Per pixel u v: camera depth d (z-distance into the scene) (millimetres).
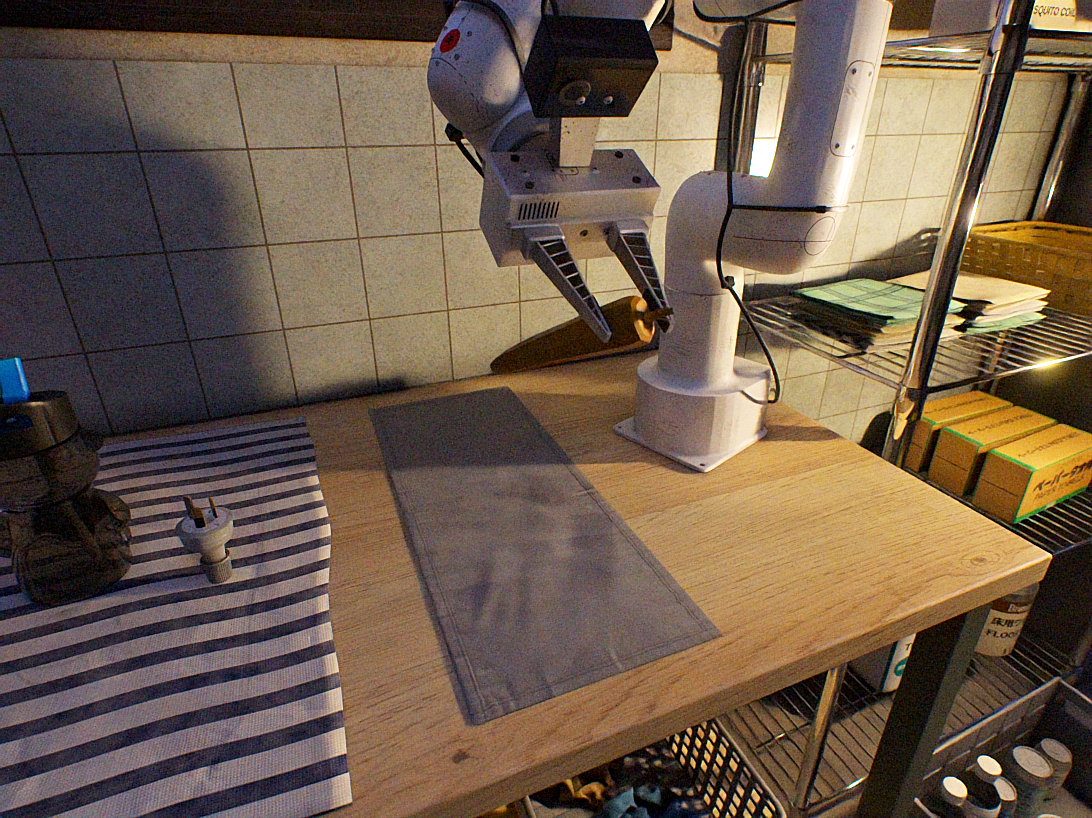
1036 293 853
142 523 551
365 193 708
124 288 653
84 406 683
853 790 1130
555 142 399
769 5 480
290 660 413
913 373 661
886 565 500
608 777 946
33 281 621
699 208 559
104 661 413
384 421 731
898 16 897
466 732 366
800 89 447
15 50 553
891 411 691
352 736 364
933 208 1073
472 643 426
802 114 451
